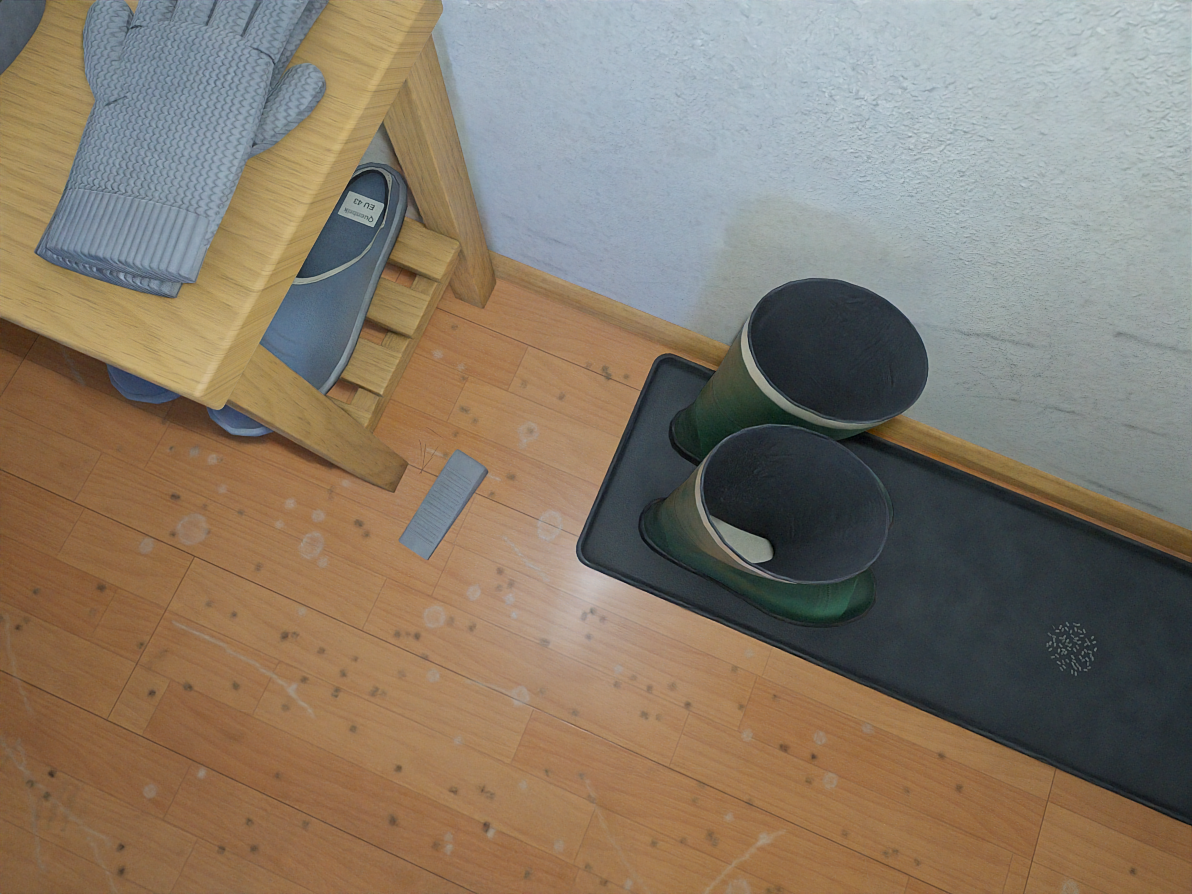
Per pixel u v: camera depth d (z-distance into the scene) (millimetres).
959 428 796
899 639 804
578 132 572
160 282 395
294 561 816
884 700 794
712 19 418
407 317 697
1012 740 781
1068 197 435
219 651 794
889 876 756
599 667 797
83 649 792
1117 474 746
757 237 608
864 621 807
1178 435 630
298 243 427
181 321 402
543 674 794
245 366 425
